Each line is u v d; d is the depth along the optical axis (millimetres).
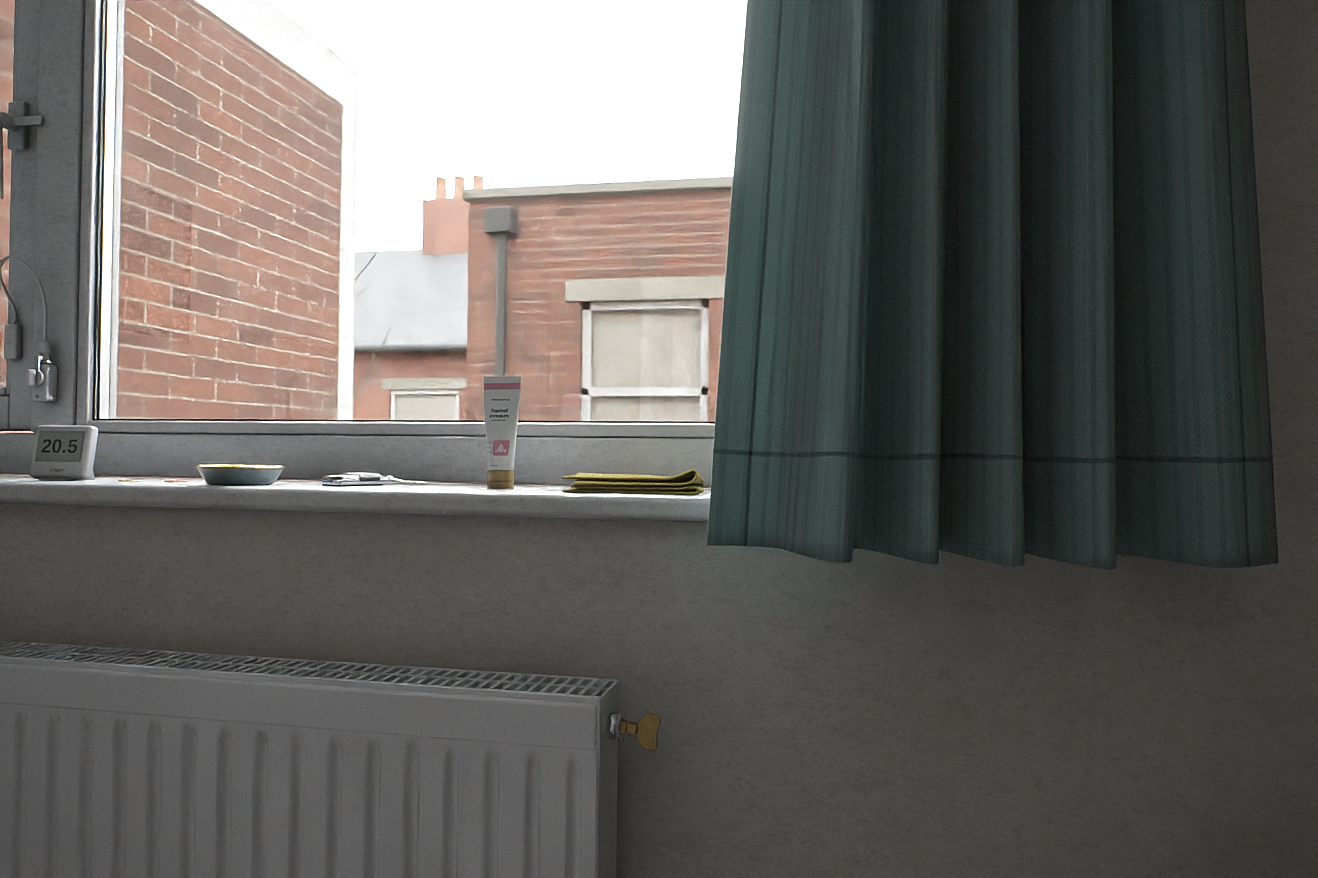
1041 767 838
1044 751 838
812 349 762
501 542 946
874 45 824
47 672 921
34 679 924
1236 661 807
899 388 760
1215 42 702
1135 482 771
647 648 913
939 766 856
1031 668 841
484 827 828
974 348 754
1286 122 806
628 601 918
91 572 1043
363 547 976
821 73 791
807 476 750
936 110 709
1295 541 800
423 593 962
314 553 988
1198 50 701
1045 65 758
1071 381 724
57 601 1052
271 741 871
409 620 965
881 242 802
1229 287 702
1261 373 716
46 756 921
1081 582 834
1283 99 807
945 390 809
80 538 1047
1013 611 845
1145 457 760
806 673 882
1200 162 702
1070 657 835
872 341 812
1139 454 766
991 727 847
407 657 964
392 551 970
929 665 859
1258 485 709
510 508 913
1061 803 834
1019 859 841
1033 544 777
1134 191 759
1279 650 801
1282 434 803
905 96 763
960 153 788
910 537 732
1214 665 811
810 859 878
